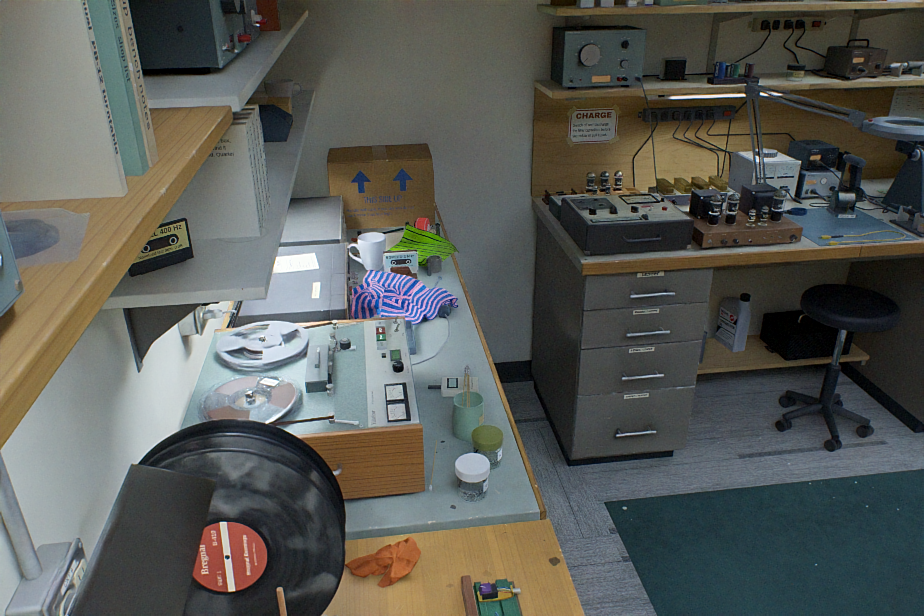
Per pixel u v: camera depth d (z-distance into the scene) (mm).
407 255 2106
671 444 2617
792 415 2841
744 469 2664
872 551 2288
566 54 2405
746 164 2736
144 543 909
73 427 964
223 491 907
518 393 3144
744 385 3182
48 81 480
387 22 2518
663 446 2616
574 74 2437
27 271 395
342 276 1828
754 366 3008
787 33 2724
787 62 2772
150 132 595
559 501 2518
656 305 2362
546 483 2605
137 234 464
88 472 1003
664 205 2389
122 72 535
